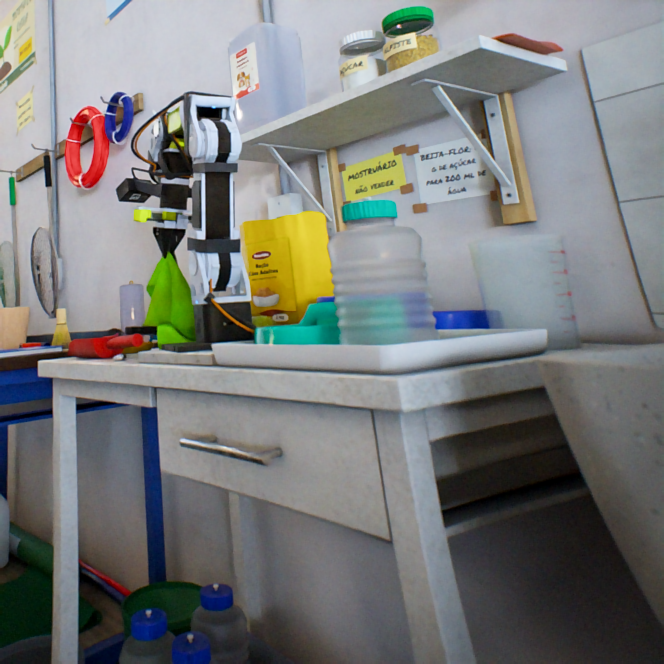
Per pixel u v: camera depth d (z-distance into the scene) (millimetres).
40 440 2557
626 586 933
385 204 747
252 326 936
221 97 1082
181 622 1445
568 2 1018
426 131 1203
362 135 1274
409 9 1059
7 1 3377
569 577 979
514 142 1046
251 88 1331
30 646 1435
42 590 1891
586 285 965
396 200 1245
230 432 838
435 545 610
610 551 942
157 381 945
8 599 1885
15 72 3182
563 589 986
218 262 1012
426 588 598
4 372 1596
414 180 1216
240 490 814
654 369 446
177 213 1232
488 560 1065
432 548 607
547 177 1020
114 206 2207
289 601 1404
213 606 1232
